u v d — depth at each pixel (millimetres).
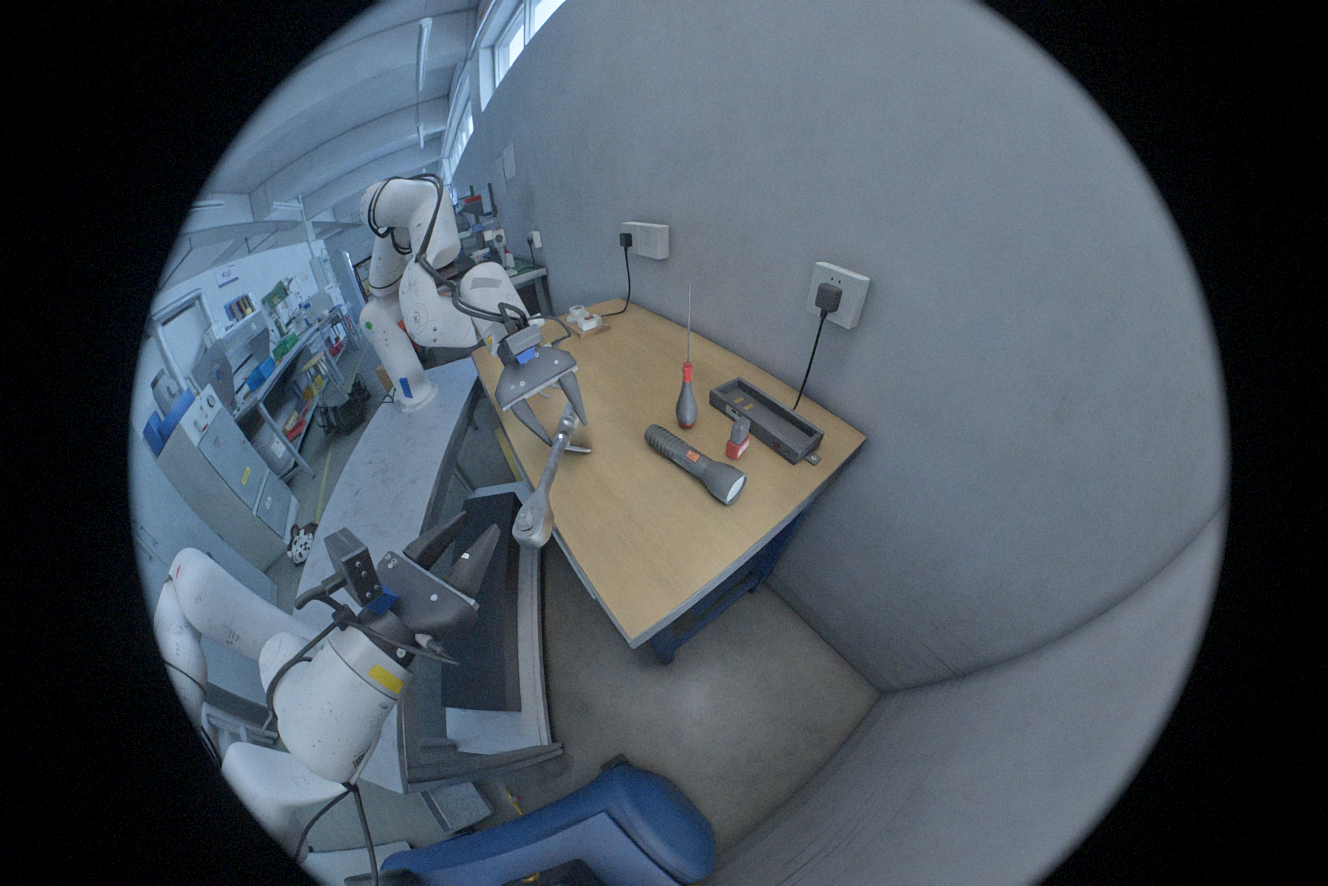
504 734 633
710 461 432
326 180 1624
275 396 1480
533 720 678
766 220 456
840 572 760
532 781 629
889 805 307
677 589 350
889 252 332
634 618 326
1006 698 289
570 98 555
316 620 282
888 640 695
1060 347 187
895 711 637
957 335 314
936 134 166
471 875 158
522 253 1615
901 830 218
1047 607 280
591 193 786
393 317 511
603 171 684
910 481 488
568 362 412
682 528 404
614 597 342
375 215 246
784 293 521
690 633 870
